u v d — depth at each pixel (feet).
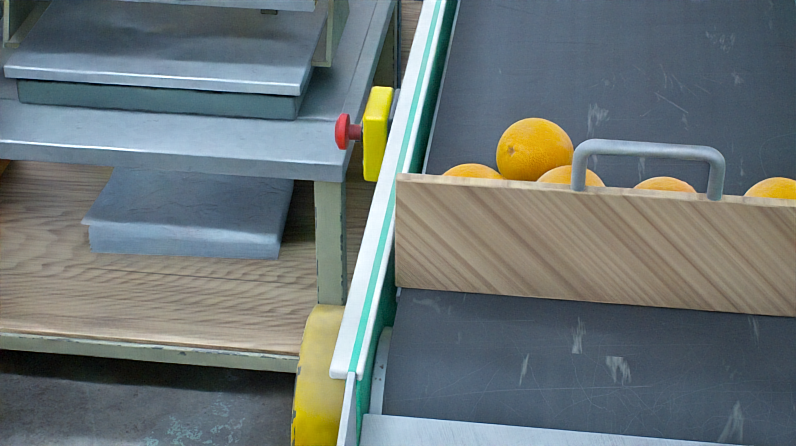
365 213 8.213
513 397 3.976
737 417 3.916
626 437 3.853
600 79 5.386
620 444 3.842
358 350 3.877
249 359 7.221
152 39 7.111
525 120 4.665
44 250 7.898
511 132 4.642
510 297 4.270
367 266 4.196
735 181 4.804
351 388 3.775
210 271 7.744
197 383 8.053
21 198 8.326
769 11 5.871
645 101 5.250
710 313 4.210
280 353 7.203
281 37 7.135
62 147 6.704
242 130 6.815
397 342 4.095
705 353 4.058
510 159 4.612
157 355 7.278
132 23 7.255
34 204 8.275
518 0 5.945
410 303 4.243
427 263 4.215
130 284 7.644
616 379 3.987
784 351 4.067
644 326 4.158
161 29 7.202
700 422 3.918
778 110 5.200
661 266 4.125
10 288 7.610
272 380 8.077
